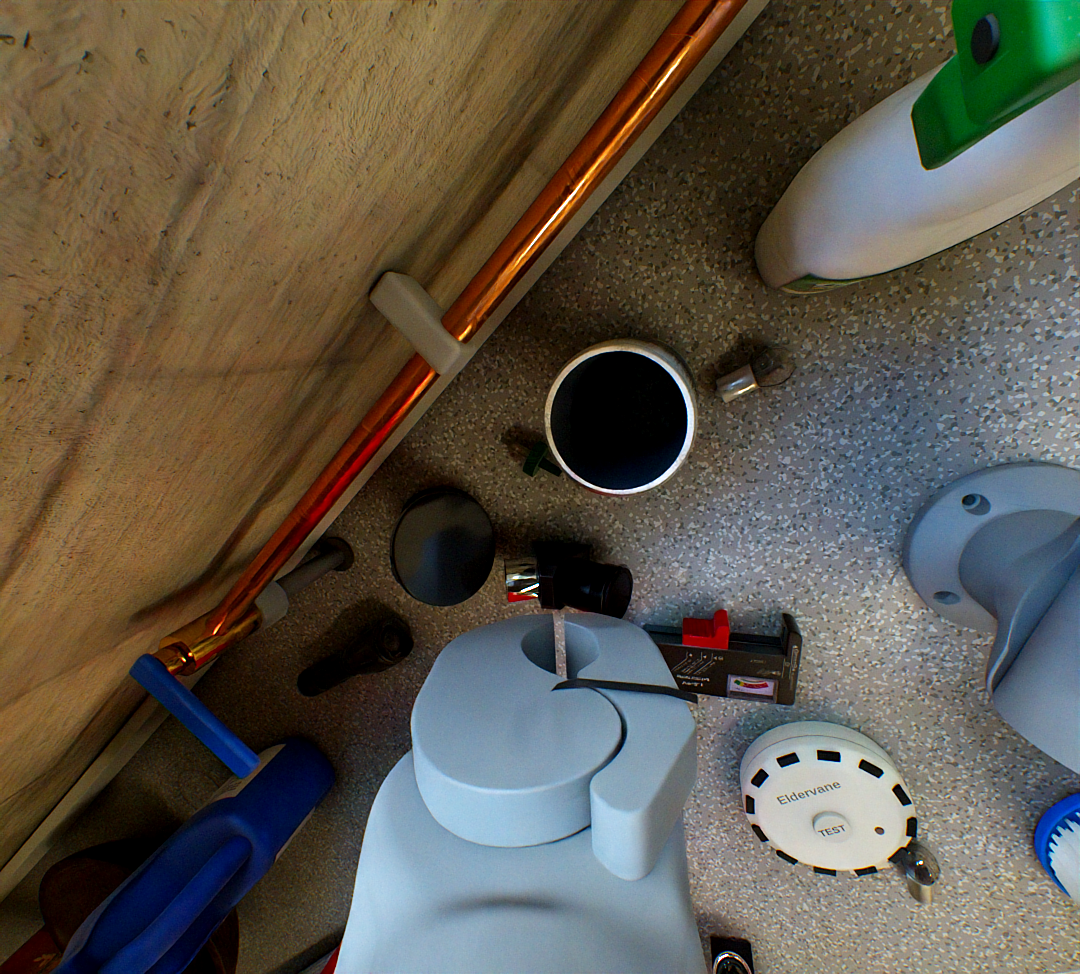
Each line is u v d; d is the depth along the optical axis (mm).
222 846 432
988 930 397
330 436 318
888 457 311
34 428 145
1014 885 380
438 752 98
